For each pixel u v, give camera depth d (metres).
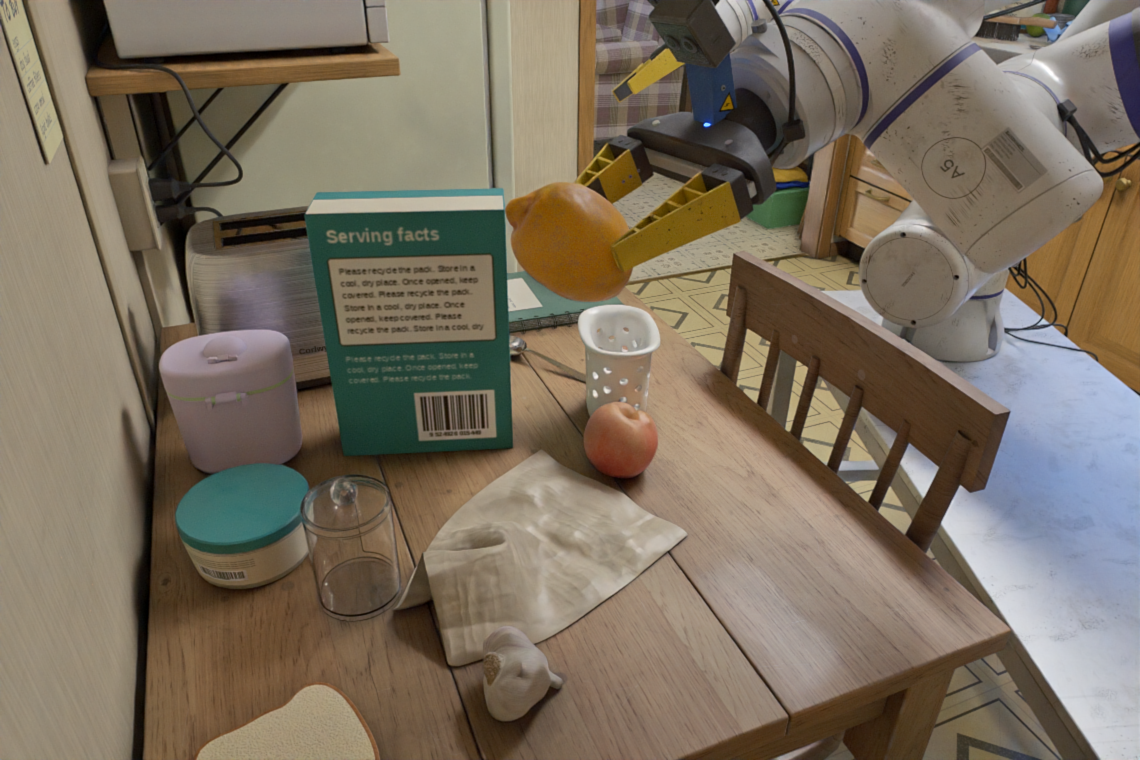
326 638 0.702
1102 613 0.896
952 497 0.806
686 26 0.516
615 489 0.881
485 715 0.637
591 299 0.556
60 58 0.894
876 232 3.152
